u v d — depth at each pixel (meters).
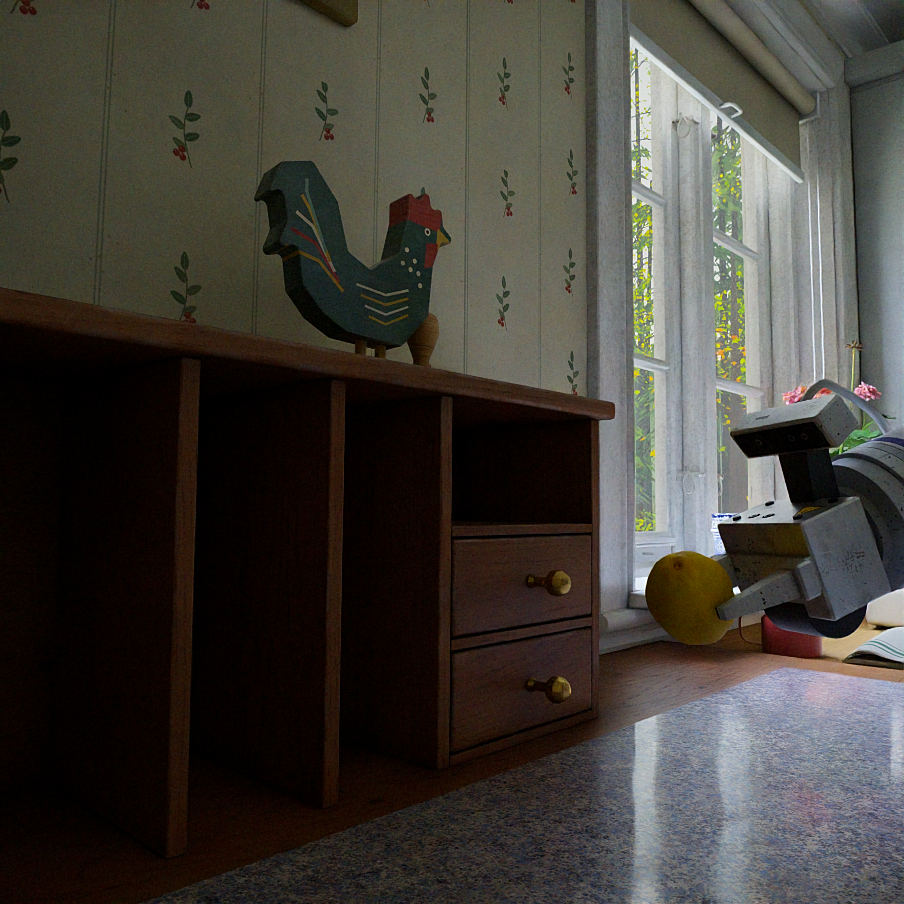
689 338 1.503
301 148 0.716
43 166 0.551
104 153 0.583
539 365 0.962
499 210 0.919
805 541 0.478
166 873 0.387
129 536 0.449
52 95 0.557
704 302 1.502
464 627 0.569
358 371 0.493
